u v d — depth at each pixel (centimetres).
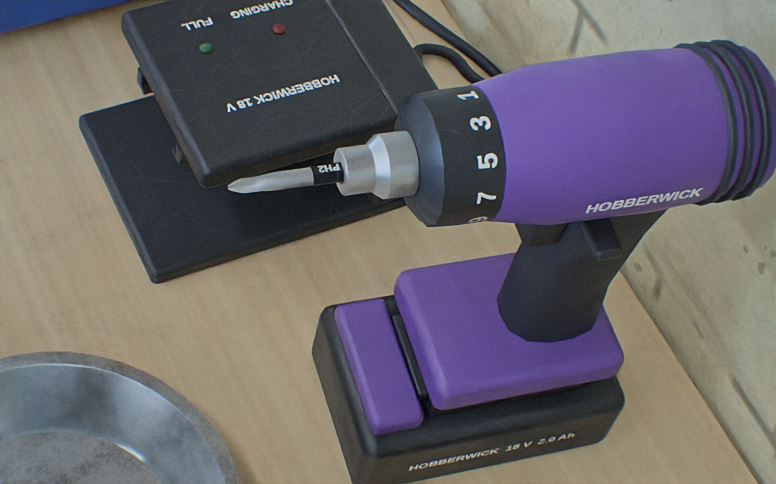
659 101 49.9
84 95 72.9
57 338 64.8
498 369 59.6
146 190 68.9
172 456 60.8
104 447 61.7
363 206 70.5
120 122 71.0
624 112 49.5
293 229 69.1
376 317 62.3
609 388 63.3
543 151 48.8
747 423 66.6
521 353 60.2
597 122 49.2
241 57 65.9
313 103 65.1
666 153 50.0
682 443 67.0
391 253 70.4
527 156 48.8
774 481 65.9
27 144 70.6
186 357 65.3
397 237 71.0
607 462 65.8
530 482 64.6
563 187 49.4
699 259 66.5
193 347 65.7
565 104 49.1
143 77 66.3
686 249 67.2
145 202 68.5
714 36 60.8
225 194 69.6
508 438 62.3
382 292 69.1
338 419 63.1
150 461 61.5
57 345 64.6
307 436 64.1
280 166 64.1
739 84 51.0
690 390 68.8
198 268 67.6
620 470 65.7
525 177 49.0
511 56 76.5
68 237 67.9
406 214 71.9
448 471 63.3
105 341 65.1
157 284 67.3
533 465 65.1
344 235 70.6
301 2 68.5
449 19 80.0
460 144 48.3
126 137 70.5
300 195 70.3
